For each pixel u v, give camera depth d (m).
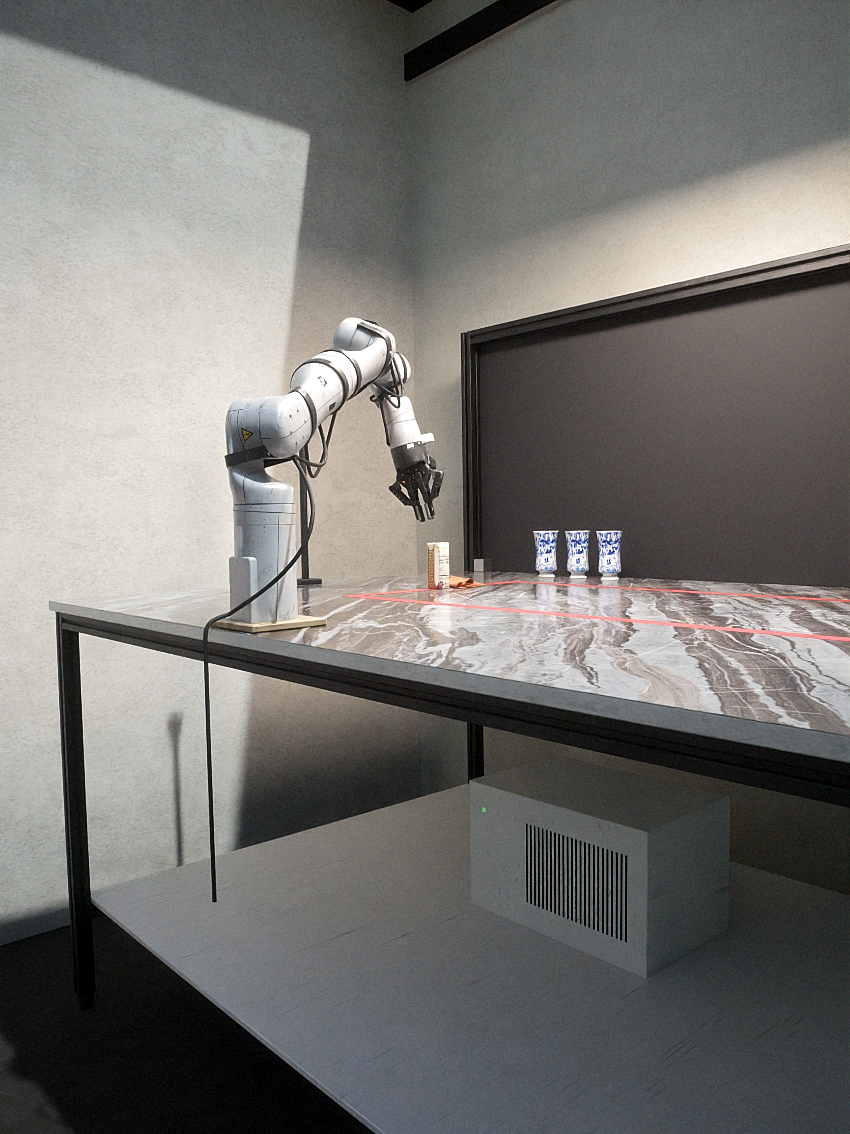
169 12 2.393
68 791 1.836
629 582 2.086
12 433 2.151
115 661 2.347
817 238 2.017
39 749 2.215
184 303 2.454
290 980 1.524
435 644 1.115
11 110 2.122
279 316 2.667
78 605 1.721
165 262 2.411
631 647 1.061
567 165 2.526
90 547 2.292
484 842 1.786
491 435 2.586
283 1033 1.362
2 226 2.118
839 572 1.851
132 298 2.351
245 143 2.569
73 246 2.238
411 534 3.054
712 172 2.199
